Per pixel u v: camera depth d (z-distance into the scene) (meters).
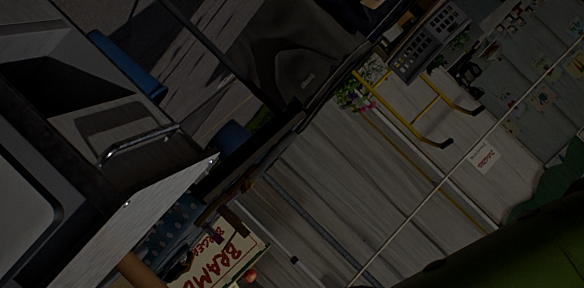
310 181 12.504
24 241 1.808
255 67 8.352
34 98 2.330
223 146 10.986
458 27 8.747
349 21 7.888
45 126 1.892
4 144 1.907
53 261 1.911
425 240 12.154
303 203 12.657
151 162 2.094
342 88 11.870
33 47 2.216
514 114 16.546
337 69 8.052
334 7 7.897
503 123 16.676
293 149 12.432
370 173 12.120
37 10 2.250
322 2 7.999
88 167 1.888
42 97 2.327
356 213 12.405
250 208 12.999
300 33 8.076
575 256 0.136
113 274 3.346
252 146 5.396
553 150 16.513
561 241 0.136
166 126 2.170
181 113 8.871
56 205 1.801
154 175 2.061
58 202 1.803
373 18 7.784
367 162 12.089
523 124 16.556
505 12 15.280
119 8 5.595
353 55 7.967
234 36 8.231
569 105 16.148
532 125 16.504
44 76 2.323
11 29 2.094
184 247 5.703
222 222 10.919
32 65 2.293
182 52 7.343
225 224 10.921
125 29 5.948
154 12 6.132
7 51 2.121
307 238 12.824
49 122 1.896
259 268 13.274
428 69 8.974
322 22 7.963
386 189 12.112
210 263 10.683
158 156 2.137
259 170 5.514
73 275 2.026
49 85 2.323
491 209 11.833
